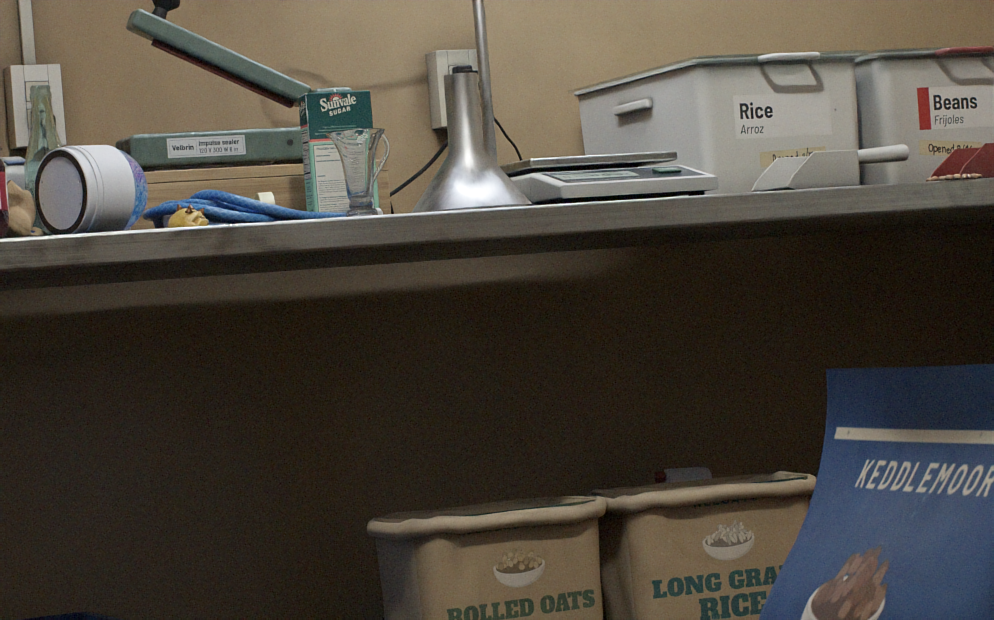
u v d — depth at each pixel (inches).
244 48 152.92
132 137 136.47
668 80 147.33
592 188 133.59
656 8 164.26
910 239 171.18
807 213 136.68
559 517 135.72
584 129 157.48
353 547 154.21
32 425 146.68
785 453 166.53
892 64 149.35
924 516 51.98
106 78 149.41
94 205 124.52
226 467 151.24
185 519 150.07
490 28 159.48
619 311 162.16
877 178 150.27
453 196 130.58
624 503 138.92
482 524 133.63
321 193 134.57
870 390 56.62
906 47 171.78
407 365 156.18
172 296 150.40
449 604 133.36
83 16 149.03
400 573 135.53
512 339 159.08
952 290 172.33
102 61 149.36
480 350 158.17
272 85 140.61
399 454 155.69
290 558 152.57
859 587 52.43
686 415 163.73
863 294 169.49
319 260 138.45
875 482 55.10
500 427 158.47
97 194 124.49
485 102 151.21
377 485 155.02
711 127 144.49
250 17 153.16
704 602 139.94
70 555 147.21
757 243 166.43
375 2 156.46
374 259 144.32
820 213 137.01
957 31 173.49
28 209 126.19
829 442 58.53
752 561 140.91
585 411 160.87
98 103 149.15
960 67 151.27
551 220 130.58
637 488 145.88
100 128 149.12
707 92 144.44
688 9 165.20
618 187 134.20
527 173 140.76
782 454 166.44
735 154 144.99
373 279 155.55
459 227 128.51
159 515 149.45
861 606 51.85
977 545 49.46
